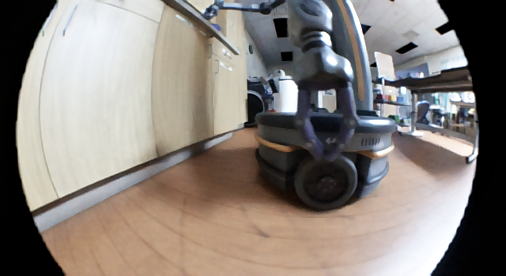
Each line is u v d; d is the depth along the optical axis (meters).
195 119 0.710
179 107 0.586
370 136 0.221
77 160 0.149
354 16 0.249
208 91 0.815
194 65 0.656
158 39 0.393
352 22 0.261
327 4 0.292
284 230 0.248
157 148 0.469
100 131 0.235
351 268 0.099
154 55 0.401
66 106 0.109
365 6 1.165
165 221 0.257
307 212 0.297
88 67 0.156
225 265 0.161
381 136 0.219
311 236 0.214
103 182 0.263
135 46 0.303
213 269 0.149
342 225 0.217
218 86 0.931
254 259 0.176
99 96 0.220
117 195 0.300
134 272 0.084
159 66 0.438
